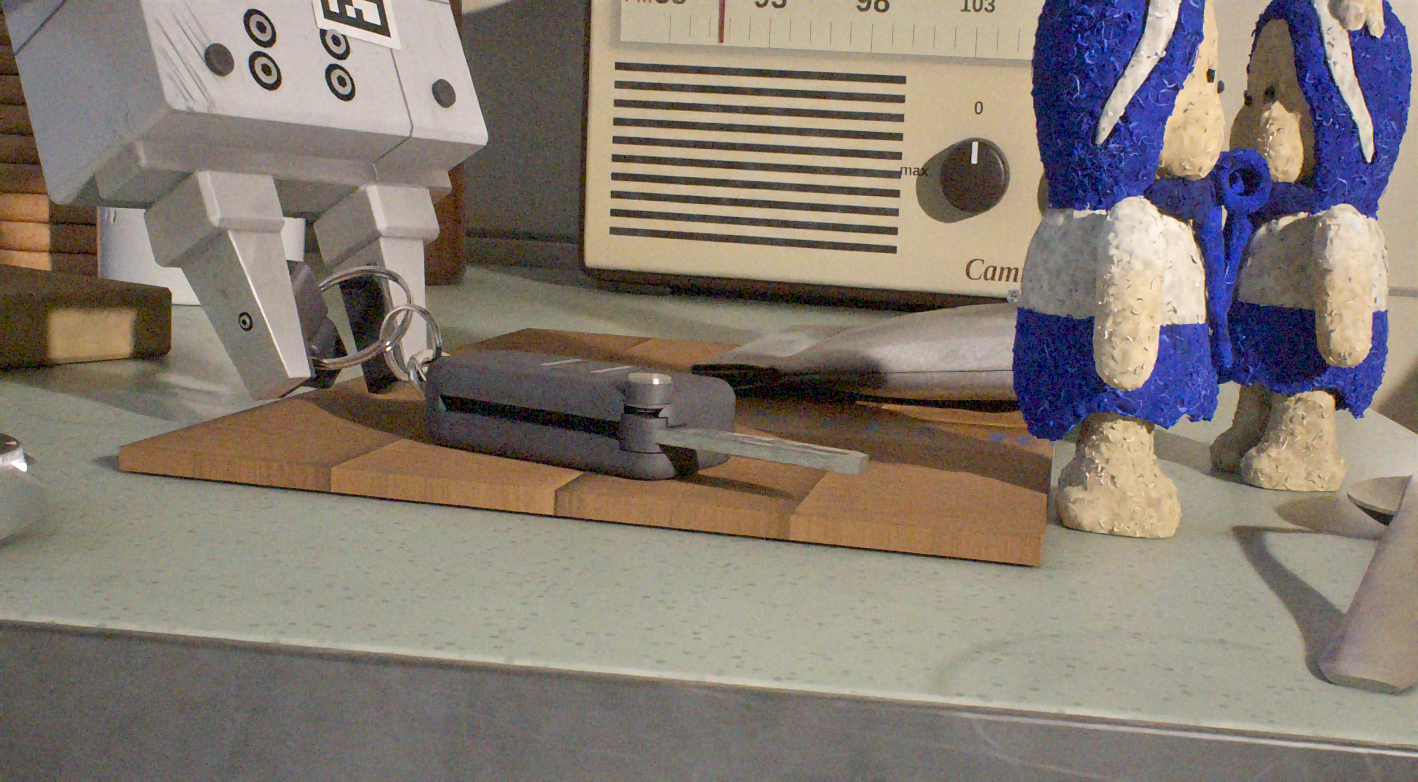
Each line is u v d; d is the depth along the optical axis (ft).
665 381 1.021
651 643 0.755
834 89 2.308
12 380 1.372
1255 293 1.213
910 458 1.155
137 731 0.734
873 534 0.949
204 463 1.032
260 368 1.138
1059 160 1.034
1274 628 0.839
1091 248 1.020
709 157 2.354
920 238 2.310
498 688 0.714
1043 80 1.036
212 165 1.131
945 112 2.282
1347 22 1.167
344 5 1.219
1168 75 0.993
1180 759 0.686
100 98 1.099
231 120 1.109
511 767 0.717
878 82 2.294
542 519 0.985
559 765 0.715
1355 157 1.182
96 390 1.347
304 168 1.199
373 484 1.010
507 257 2.869
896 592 0.867
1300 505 1.156
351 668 0.720
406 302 1.236
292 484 1.021
